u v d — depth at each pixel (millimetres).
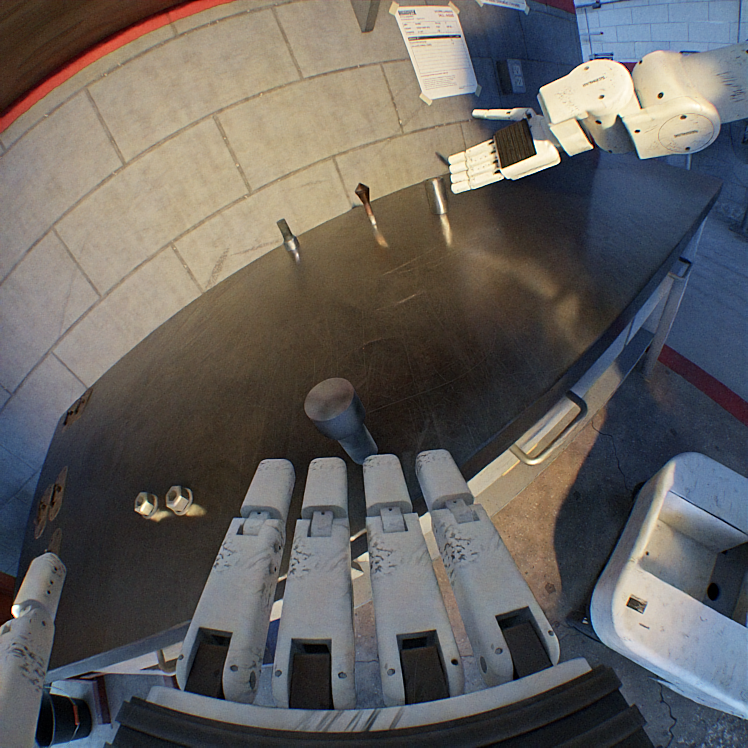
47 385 471
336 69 441
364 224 544
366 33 401
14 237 288
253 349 356
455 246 383
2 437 422
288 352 327
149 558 196
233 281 563
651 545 501
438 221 459
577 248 310
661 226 299
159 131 365
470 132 671
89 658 126
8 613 300
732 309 992
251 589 54
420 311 306
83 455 345
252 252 620
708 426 755
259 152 496
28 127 198
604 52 1513
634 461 835
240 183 517
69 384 510
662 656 250
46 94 185
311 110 485
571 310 246
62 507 278
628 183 434
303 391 279
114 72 240
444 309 298
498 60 533
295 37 358
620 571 418
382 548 68
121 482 273
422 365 257
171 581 178
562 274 284
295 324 362
